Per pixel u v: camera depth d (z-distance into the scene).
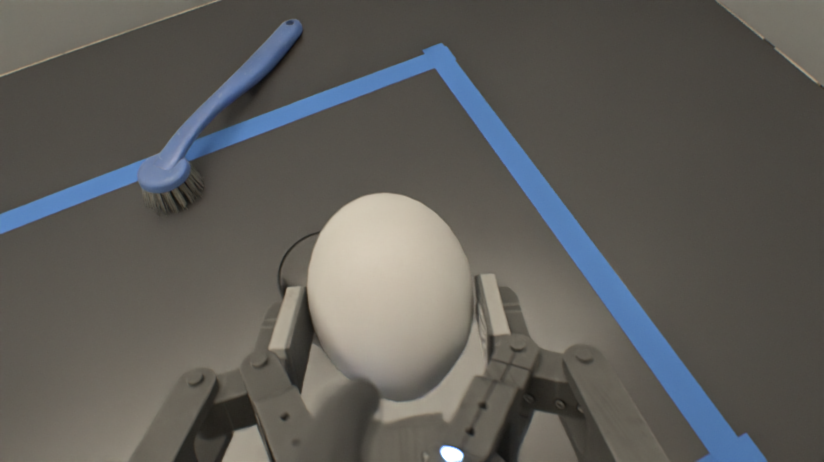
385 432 0.145
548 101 0.506
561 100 0.505
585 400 0.147
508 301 0.196
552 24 0.559
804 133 0.467
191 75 0.559
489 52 0.545
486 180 0.465
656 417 0.358
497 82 0.523
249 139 0.508
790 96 0.489
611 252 0.422
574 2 0.575
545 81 0.519
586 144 0.477
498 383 0.149
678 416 0.357
